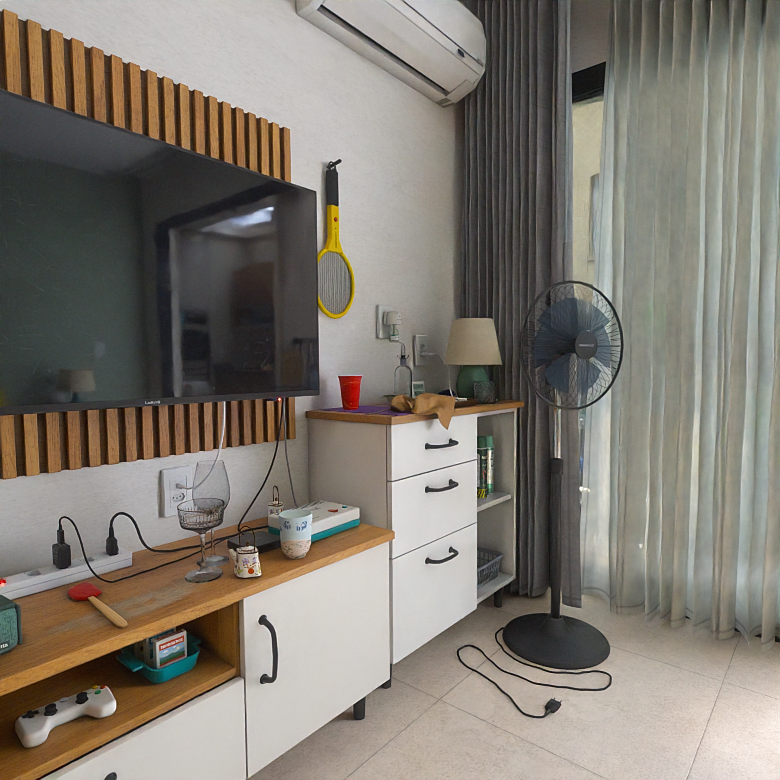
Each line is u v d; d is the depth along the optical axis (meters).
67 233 1.008
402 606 1.555
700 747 1.351
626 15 1.978
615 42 1.933
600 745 1.361
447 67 1.984
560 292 2.043
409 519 1.566
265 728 1.144
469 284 2.270
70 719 0.937
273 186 1.365
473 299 2.277
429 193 2.172
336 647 1.301
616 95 1.953
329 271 1.766
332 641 1.290
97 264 1.050
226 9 1.445
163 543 1.360
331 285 1.775
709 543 1.911
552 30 2.069
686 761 1.304
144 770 0.944
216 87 1.430
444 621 1.726
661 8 1.829
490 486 2.101
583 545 2.172
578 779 1.250
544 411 2.140
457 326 2.025
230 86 1.462
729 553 1.810
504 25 2.127
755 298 1.808
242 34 1.486
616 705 1.519
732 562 1.819
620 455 1.982
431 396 1.640
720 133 1.827
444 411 1.625
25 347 0.962
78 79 1.152
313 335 1.484
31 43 1.084
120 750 0.910
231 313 1.283
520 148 2.091
